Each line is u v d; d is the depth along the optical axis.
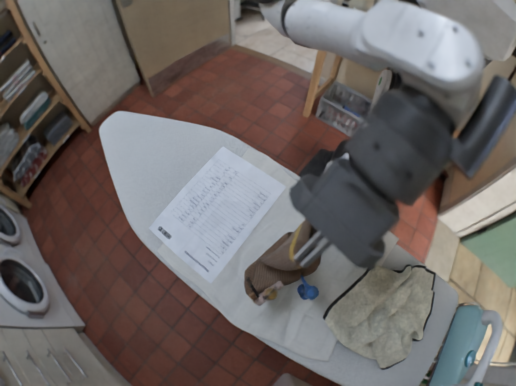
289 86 1.839
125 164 0.478
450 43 0.091
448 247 1.307
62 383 0.459
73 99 1.264
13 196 1.083
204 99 1.748
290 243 0.302
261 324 0.361
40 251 1.178
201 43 1.731
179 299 1.158
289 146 1.574
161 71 1.619
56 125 1.347
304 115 1.683
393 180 0.158
